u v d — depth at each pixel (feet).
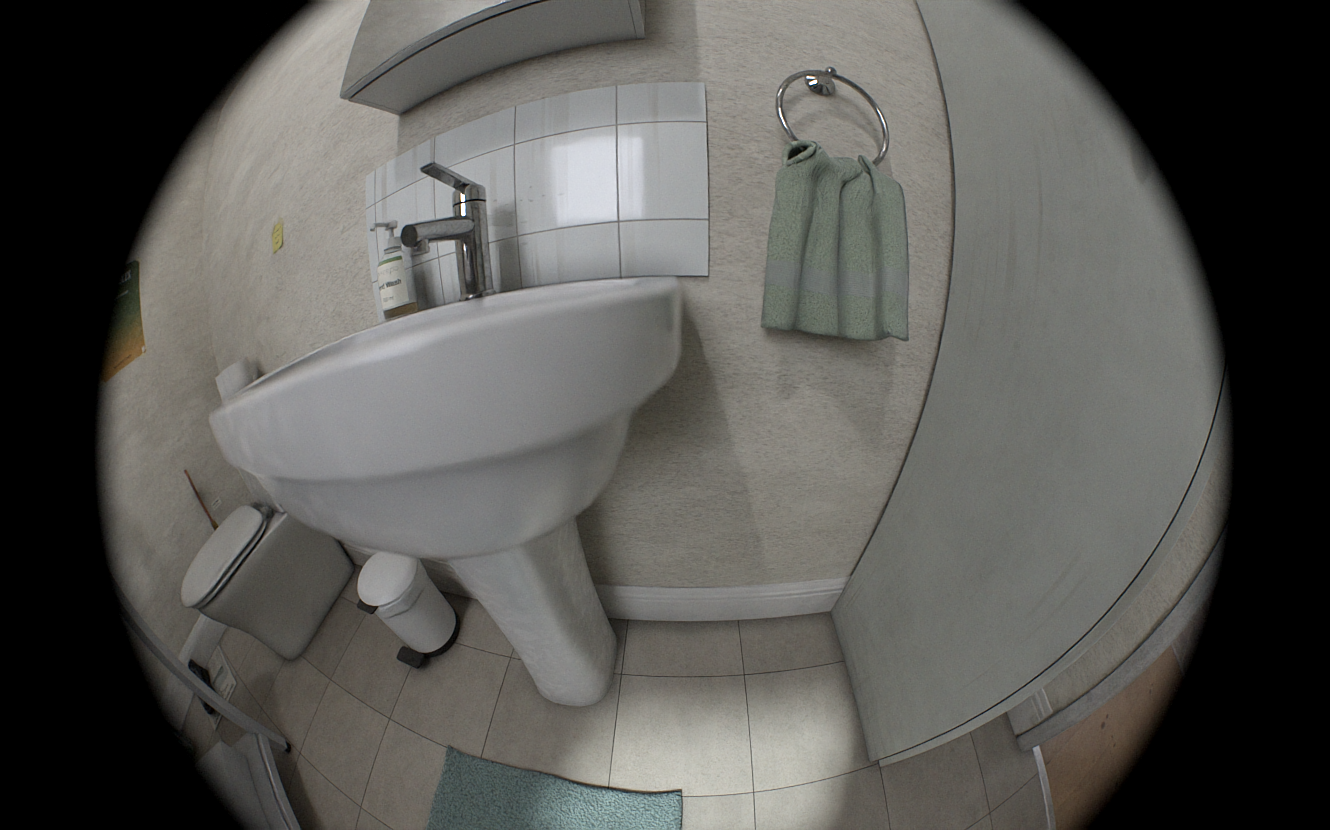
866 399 1.600
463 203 0.872
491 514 0.468
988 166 0.572
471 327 0.265
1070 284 0.417
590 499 0.640
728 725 1.818
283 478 0.280
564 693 1.881
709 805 1.273
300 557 1.859
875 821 0.866
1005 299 0.796
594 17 0.479
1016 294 0.723
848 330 1.103
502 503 0.463
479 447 0.318
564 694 1.889
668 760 1.598
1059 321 0.525
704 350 1.523
